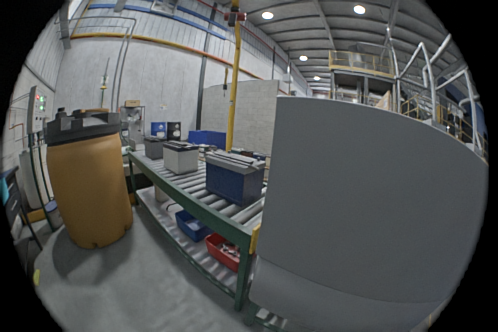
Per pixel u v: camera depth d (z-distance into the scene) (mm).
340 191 234
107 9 1394
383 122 168
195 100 6158
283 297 352
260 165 721
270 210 331
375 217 195
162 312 564
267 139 4826
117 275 690
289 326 564
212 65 6222
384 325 122
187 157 1016
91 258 689
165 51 4245
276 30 7897
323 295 269
